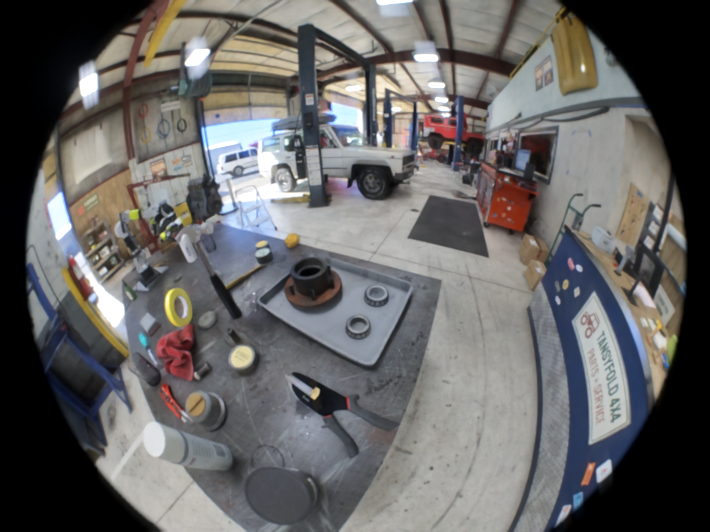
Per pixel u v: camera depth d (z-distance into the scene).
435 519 0.324
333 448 0.261
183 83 1.795
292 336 0.487
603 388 0.239
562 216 1.628
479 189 3.730
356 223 3.133
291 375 0.391
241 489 0.153
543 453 0.368
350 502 0.165
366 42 3.482
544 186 2.143
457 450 0.675
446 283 1.874
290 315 0.545
